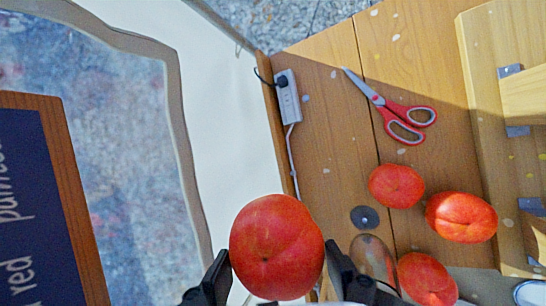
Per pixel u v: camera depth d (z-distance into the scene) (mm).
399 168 306
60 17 176
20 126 131
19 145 129
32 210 129
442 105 312
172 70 284
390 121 339
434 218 291
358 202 391
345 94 376
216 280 118
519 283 295
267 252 123
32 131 135
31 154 133
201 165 326
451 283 291
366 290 94
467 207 262
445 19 298
